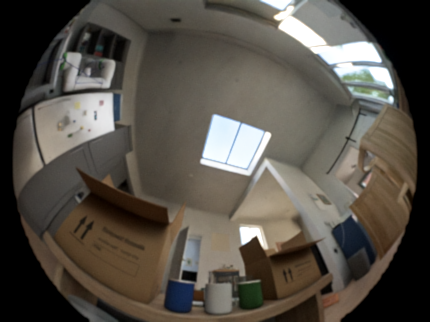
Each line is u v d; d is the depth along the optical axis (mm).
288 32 722
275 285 205
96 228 194
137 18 654
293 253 318
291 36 772
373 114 677
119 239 212
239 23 908
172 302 122
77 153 729
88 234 162
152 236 269
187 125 2431
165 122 2389
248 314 104
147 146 2718
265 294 210
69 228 125
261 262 329
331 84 1250
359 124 1113
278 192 3524
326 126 2162
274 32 857
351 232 550
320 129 2278
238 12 695
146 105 2159
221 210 4060
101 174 1411
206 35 1381
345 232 635
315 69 1193
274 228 4045
